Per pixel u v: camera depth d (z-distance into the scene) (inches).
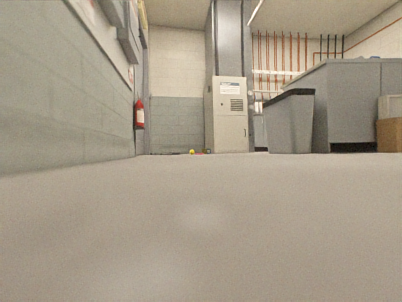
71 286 2.73
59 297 2.57
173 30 121.82
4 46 18.66
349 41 141.43
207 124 112.54
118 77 52.01
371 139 56.43
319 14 118.82
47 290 2.71
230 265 2.97
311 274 2.81
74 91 29.13
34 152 21.02
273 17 117.42
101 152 38.72
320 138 56.45
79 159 29.92
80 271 3.02
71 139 27.83
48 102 23.40
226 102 96.34
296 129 54.55
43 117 22.47
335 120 54.54
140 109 69.26
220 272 2.82
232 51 101.42
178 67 121.55
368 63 57.04
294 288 2.54
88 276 2.88
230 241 3.73
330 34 139.42
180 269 2.90
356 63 56.34
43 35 23.63
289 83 70.00
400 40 114.55
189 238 3.89
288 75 137.07
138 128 69.08
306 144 55.18
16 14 20.37
